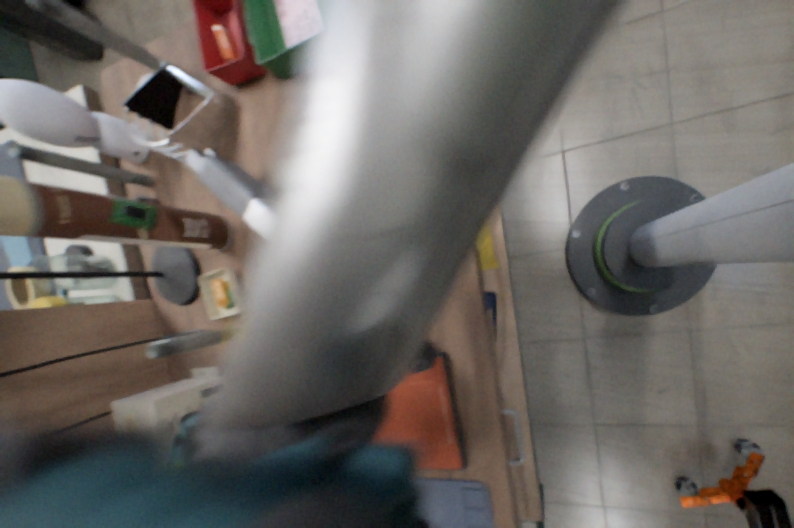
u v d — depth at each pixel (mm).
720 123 808
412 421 305
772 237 319
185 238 310
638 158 871
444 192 56
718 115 807
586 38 56
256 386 68
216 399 76
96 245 430
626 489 999
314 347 65
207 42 306
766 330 837
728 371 875
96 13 1411
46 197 220
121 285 425
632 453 979
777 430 859
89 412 343
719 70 795
